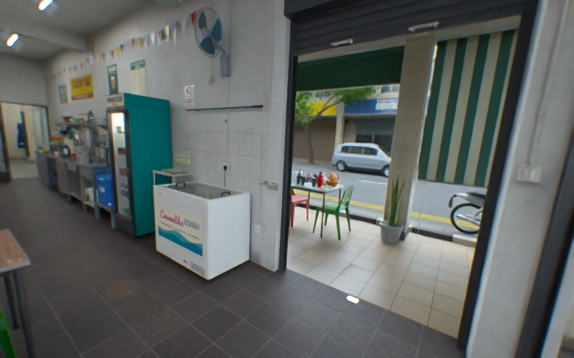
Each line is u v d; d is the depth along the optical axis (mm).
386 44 3806
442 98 3612
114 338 1750
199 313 2040
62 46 4964
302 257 3123
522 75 1471
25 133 9667
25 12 4184
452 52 3479
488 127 3339
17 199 5002
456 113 3533
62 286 2300
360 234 4026
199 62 3090
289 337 1838
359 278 2699
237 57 2707
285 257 2817
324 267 2899
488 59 3263
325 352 1723
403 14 1806
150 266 2726
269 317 2035
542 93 1253
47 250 2967
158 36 3493
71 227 3706
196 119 3260
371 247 3535
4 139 6741
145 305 2102
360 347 1780
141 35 3821
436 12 1687
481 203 4030
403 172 3737
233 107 2743
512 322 1429
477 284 1720
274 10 2349
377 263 3063
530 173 1283
